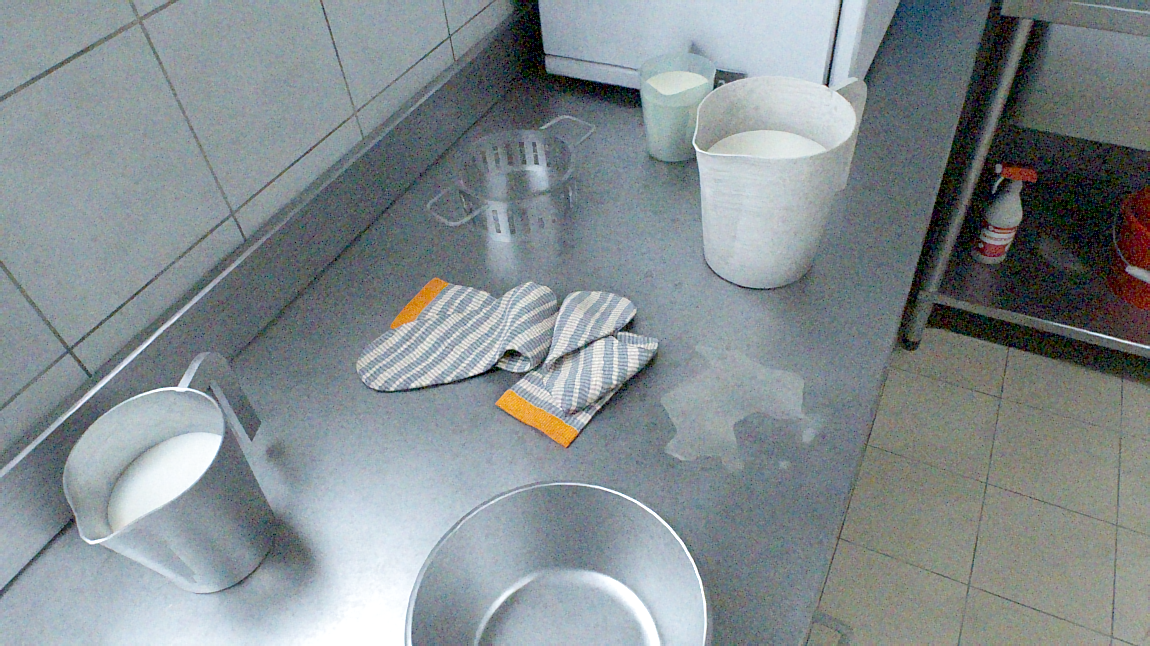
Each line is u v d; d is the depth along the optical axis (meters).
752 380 0.719
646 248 0.860
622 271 0.837
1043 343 1.849
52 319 0.624
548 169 0.966
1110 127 1.352
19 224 0.579
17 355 0.606
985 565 1.479
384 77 0.907
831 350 0.736
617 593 0.583
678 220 0.889
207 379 0.612
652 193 0.929
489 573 0.572
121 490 0.585
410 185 0.980
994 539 1.514
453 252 0.881
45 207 0.593
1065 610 1.405
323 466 0.689
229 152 0.738
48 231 0.601
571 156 0.897
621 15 0.998
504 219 0.863
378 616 0.588
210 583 0.598
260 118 0.760
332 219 0.865
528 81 1.142
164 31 0.641
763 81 0.769
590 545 0.584
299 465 0.692
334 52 0.824
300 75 0.790
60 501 0.653
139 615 0.603
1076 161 1.939
